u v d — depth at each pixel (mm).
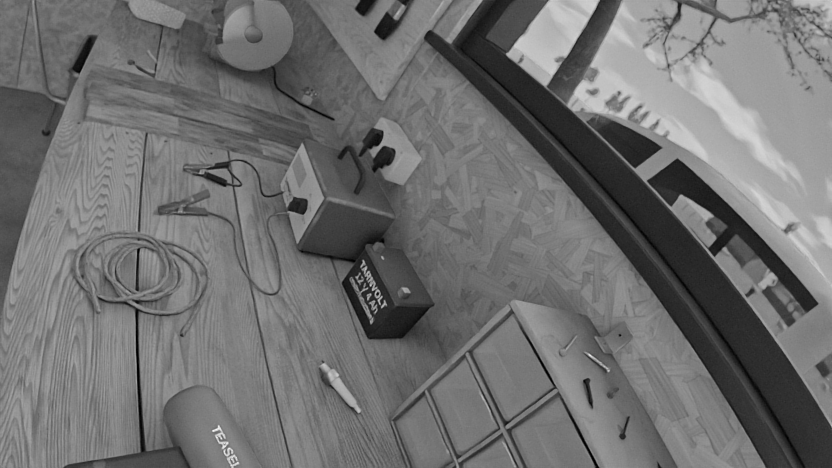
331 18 1173
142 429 414
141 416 422
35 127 1705
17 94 1755
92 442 366
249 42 930
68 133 580
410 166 837
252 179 766
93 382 400
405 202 865
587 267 556
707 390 425
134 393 420
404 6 857
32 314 398
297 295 644
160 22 990
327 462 499
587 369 445
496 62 746
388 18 891
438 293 776
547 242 608
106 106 654
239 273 608
